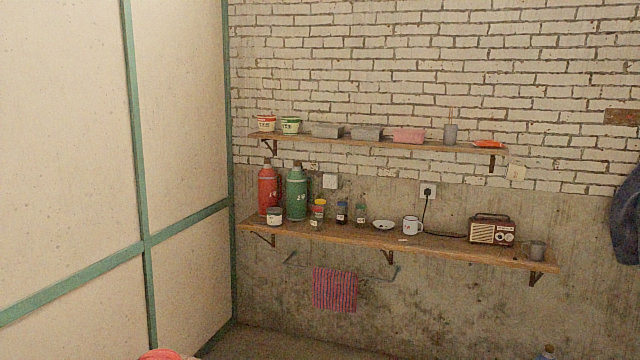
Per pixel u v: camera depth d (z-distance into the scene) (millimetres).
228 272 3222
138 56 2180
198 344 2937
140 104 2223
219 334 3155
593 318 2574
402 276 2889
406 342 2984
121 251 2174
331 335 3159
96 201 2019
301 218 2874
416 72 2585
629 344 2545
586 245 2500
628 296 2491
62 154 1831
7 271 1661
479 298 2759
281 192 3018
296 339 3193
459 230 2705
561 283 2587
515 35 2385
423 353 2963
